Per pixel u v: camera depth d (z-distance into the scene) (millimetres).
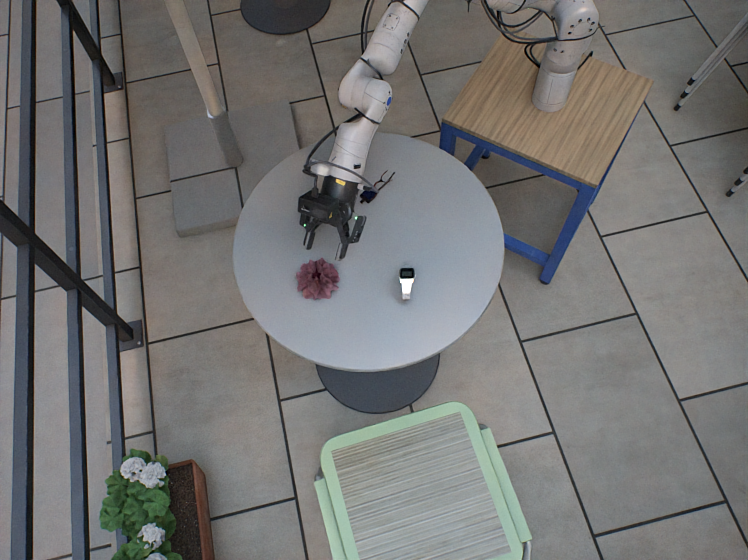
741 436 1871
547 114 1704
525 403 1949
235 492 1875
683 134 2377
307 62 2646
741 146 2339
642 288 2102
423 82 2562
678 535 1760
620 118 1684
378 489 1412
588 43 1510
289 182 1466
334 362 1261
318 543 1799
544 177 2323
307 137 2465
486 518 1373
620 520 1785
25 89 1746
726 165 2304
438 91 2536
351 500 1405
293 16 2741
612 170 2321
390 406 1951
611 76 1752
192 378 2043
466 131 1704
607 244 2184
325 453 1455
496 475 1415
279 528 1823
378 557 1350
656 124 2405
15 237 1487
